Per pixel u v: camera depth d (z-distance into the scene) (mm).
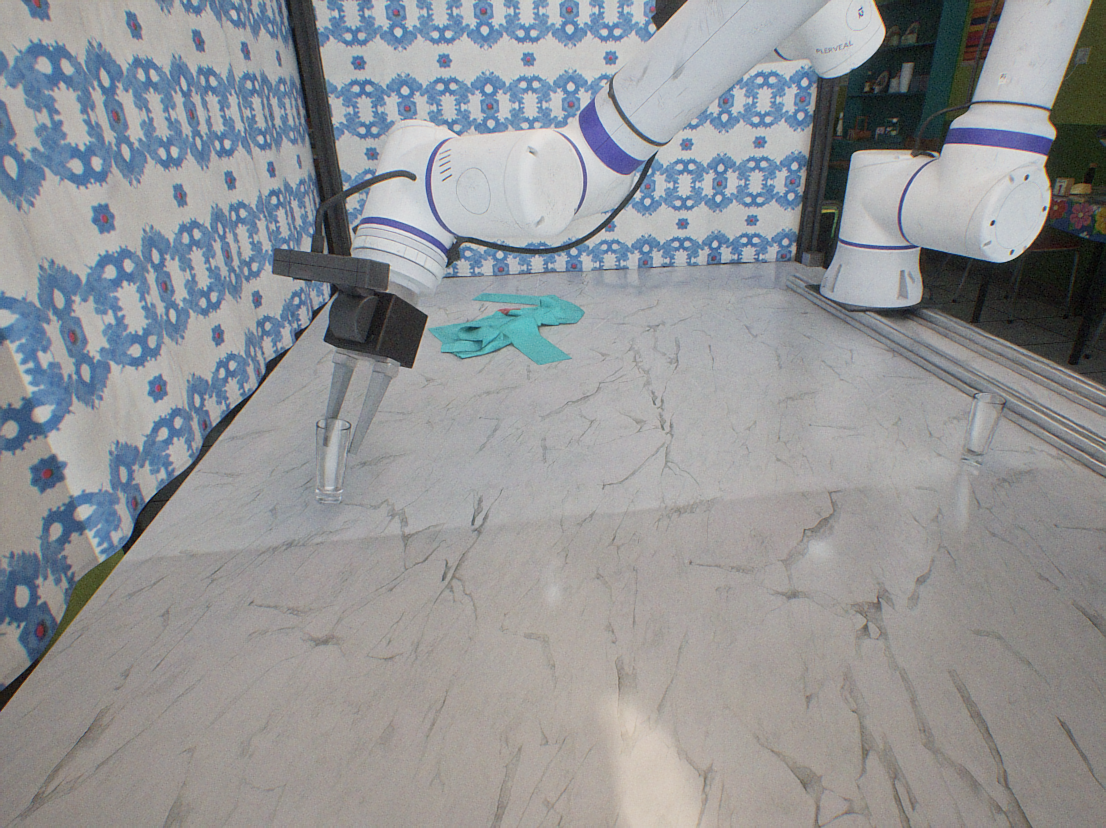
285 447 874
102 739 468
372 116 1551
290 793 429
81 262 658
